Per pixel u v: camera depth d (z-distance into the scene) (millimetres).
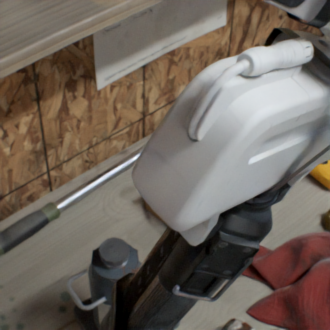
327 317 1041
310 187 1256
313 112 337
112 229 1167
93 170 1247
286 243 1127
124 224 1175
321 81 336
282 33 373
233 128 298
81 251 1134
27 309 1056
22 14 715
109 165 1257
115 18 742
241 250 414
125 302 526
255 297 1101
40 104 1098
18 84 1039
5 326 1033
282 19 1435
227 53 1373
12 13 715
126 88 1224
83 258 1125
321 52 367
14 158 1128
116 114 1247
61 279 1096
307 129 361
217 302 1091
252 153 319
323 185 1261
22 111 1079
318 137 376
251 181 348
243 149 305
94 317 1010
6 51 675
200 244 420
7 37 689
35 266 1108
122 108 1249
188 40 1256
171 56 1258
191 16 1223
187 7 1200
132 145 1292
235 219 404
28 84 1054
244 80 293
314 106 332
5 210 1187
